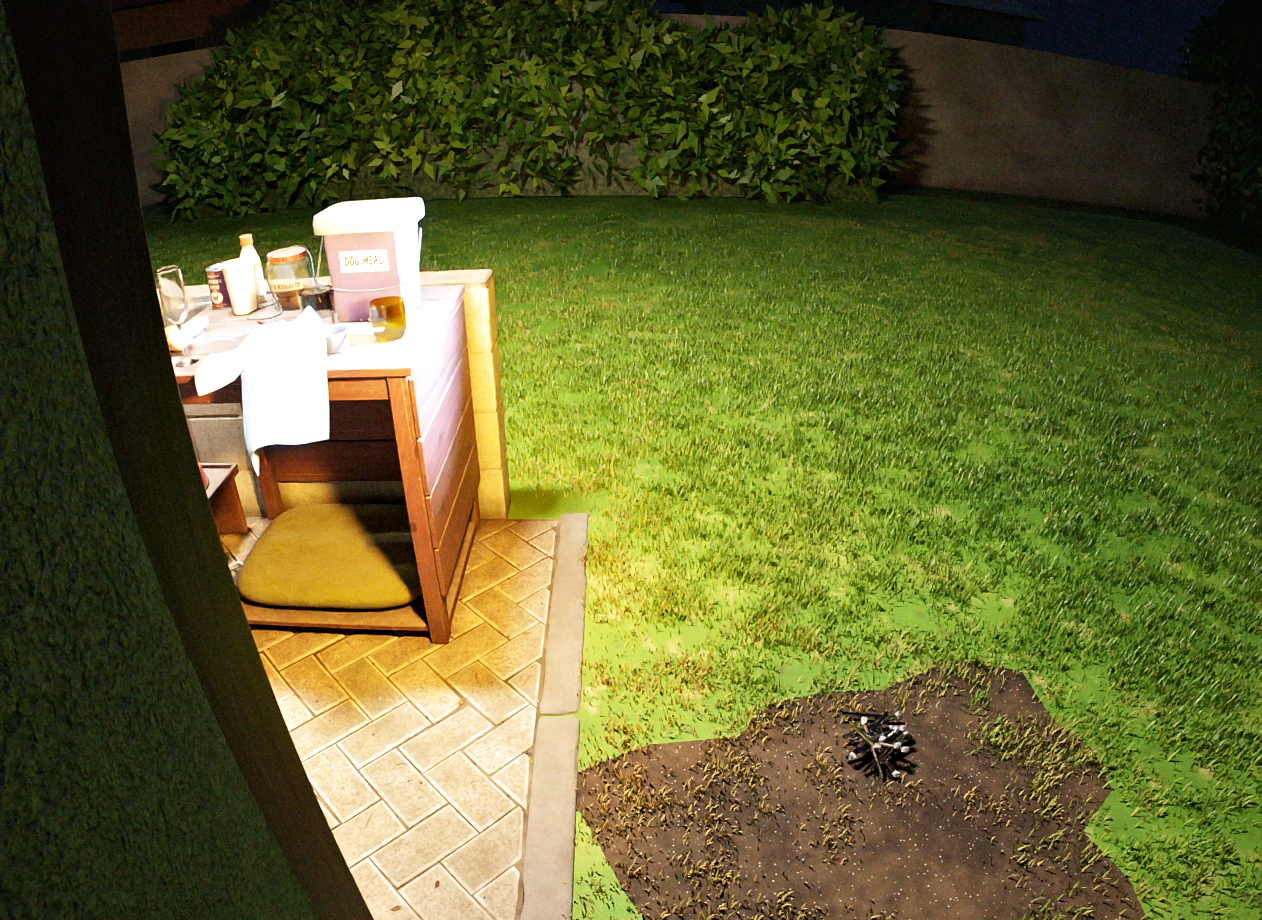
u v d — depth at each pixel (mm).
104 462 265
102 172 308
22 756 205
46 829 212
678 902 1264
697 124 7081
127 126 324
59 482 236
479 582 2080
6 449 207
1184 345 4038
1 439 204
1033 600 1991
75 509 245
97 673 251
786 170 7180
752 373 3394
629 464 2683
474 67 6866
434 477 1694
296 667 1754
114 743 258
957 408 3084
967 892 1245
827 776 1517
